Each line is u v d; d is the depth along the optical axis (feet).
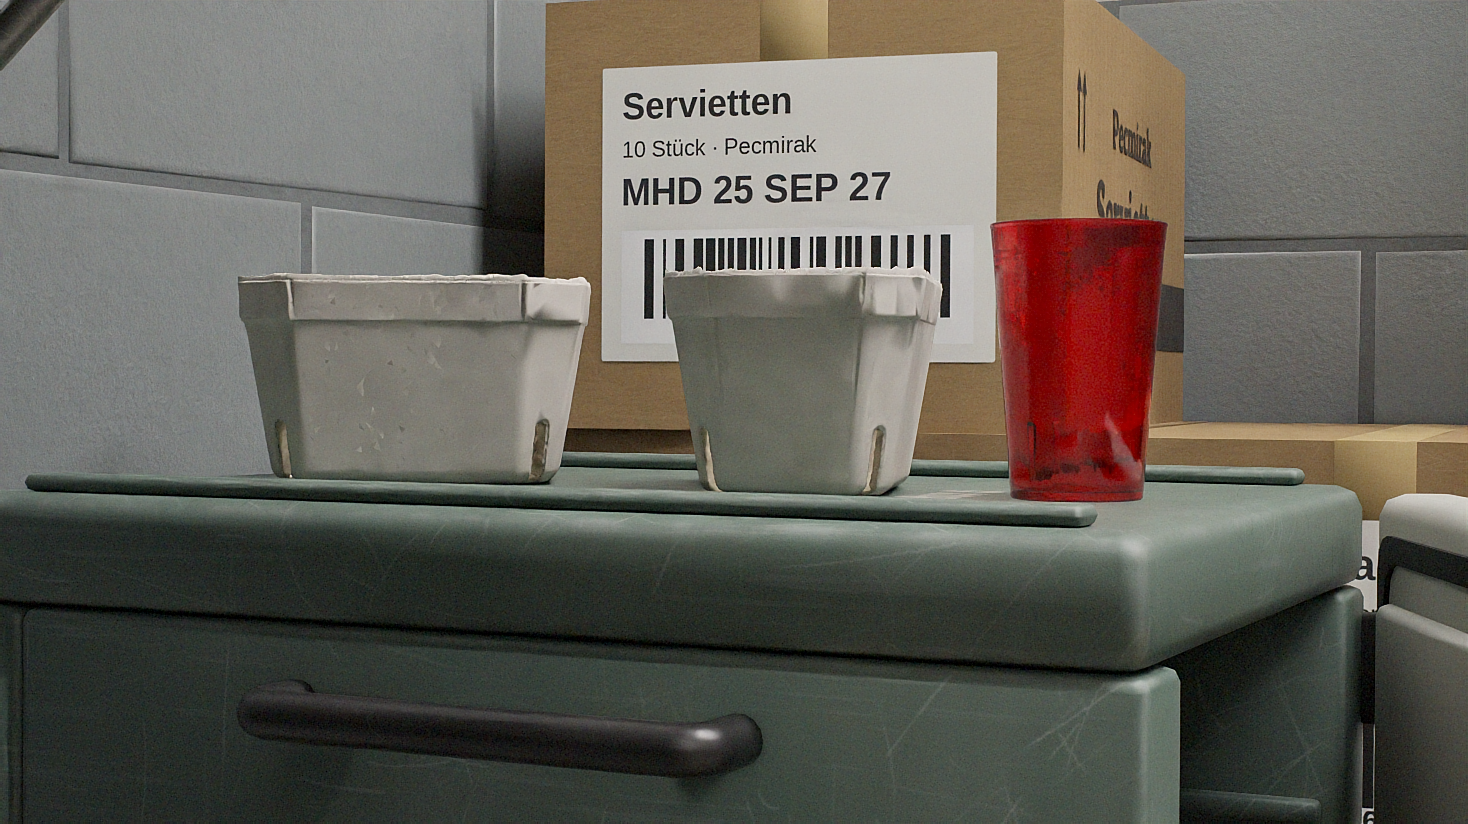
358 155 4.992
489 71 5.483
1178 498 3.596
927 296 3.617
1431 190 6.286
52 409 4.141
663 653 3.089
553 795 3.160
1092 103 5.163
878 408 3.503
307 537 3.338
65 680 3.543
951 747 2.902
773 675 3.011
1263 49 6.485
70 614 3.544
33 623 3.570
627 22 5.194
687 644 3.098
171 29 4.426
